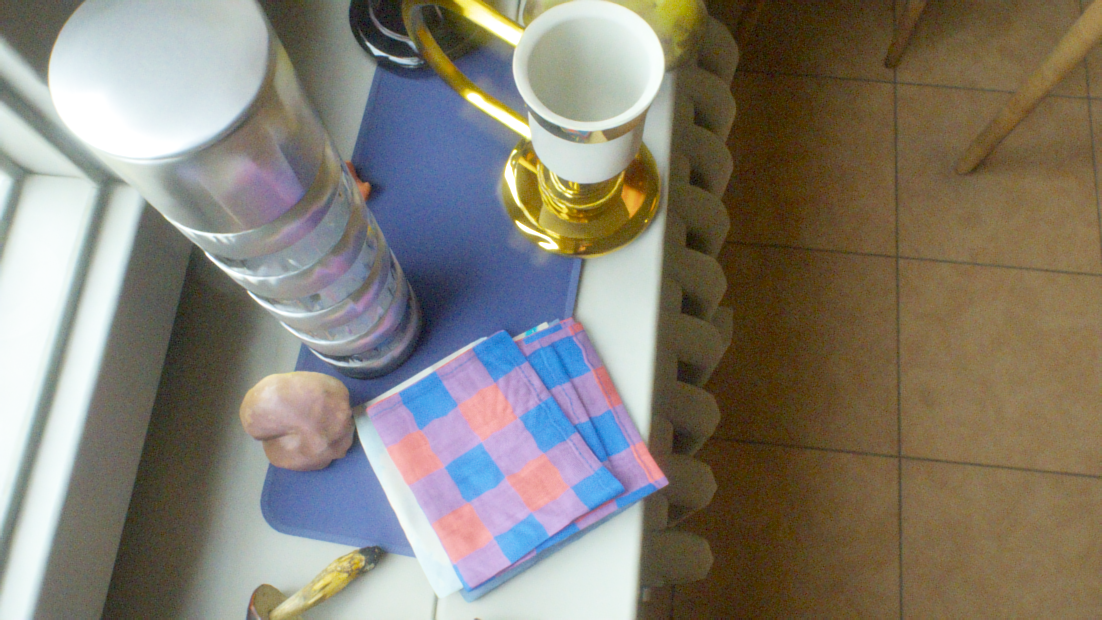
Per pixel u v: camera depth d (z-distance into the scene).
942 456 1.380
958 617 1.308
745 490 1.370
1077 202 1.504
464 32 0.526
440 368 0.463
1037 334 1.436
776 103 1.573
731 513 1.360
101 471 0.389
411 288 0.459
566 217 0.489
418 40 0.467
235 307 0.493
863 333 1.442
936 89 1.576
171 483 0.464
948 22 1.617
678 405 0.723
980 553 1.334
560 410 0.455
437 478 0.442
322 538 0.449
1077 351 1.426
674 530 0.707
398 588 0.445
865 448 1.385
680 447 0.832
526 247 0.495
